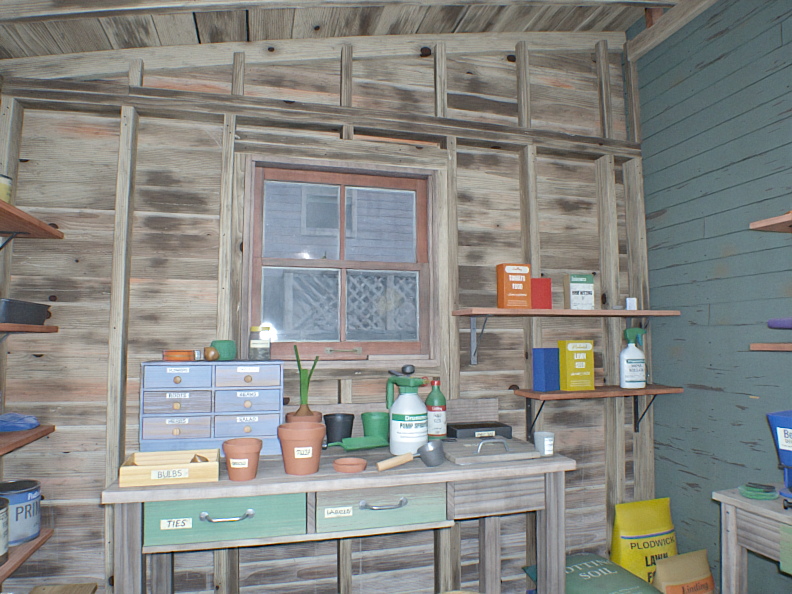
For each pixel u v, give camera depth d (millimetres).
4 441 1301
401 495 1401
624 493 2167
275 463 1489
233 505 1286
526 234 2187
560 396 1888
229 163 1853
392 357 1921
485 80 2264
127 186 1756
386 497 1389
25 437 1364
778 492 1314
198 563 1797
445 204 2061
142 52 1849
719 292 1922
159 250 1855
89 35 1712
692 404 2034
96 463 1738
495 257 2202
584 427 2244
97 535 1717
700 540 1957
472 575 2058
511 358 2182
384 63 2144
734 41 1847
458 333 2027
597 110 2414
